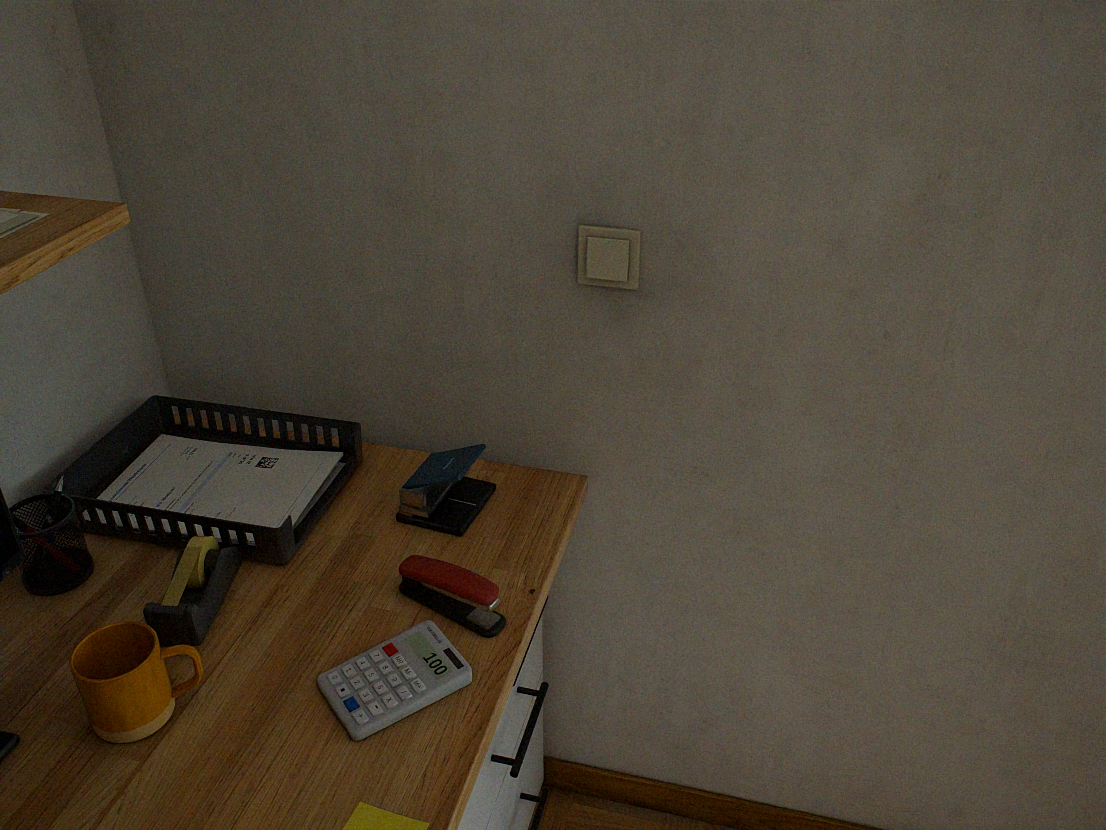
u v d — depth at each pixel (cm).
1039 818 153.5
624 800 176.0
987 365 116.7
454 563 121.6
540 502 132.6
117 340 139.9
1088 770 145.8
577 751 174.0
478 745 97.6
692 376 127.9
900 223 110.6
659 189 115.7
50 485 125.5
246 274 137.8
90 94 128.0
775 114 107.8
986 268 110.7
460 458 128.0
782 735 158.6
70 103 124.8
